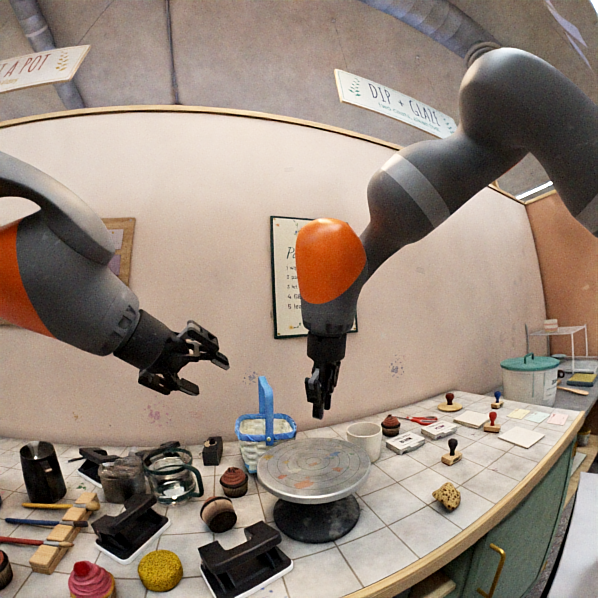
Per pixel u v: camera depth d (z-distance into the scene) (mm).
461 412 756
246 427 659
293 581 220
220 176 817
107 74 1443
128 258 670
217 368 729
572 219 1264
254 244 824
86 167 652
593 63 1023
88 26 943
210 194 797
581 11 646
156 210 728
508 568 323
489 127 245
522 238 1514
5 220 521
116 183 688
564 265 1364
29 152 565
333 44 1572
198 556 253
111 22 997
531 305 1428
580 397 719
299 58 1715
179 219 751
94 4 801
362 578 217
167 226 735
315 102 2275
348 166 1010
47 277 165
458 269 1153
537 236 1570
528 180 3459
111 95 1685
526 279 1444
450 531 270
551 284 1477
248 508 389
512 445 464
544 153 201
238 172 841
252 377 760
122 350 254
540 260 1562
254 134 886
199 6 1103
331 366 462
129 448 582
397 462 525
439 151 282
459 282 1142
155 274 704
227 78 1855
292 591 203
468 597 267
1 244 135
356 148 1046
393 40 1489
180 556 246
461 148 303
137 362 272
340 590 201
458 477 410
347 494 298
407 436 624
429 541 262
